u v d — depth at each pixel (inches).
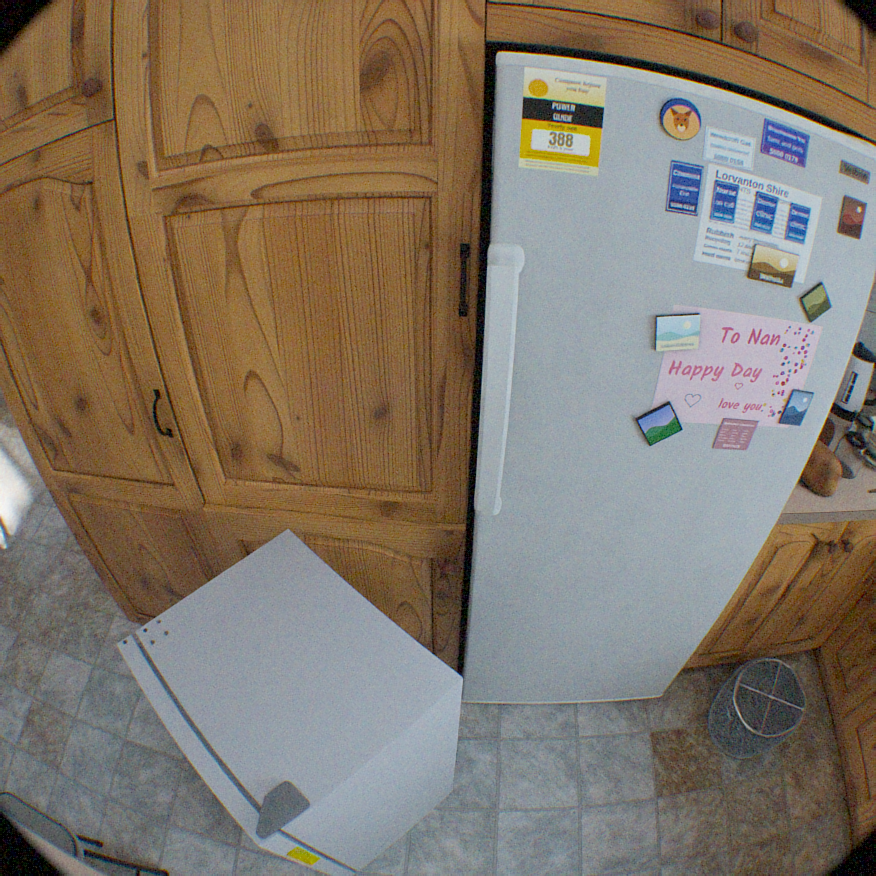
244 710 29.39
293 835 24.66
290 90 24.94
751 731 48.65
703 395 32.11
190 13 21.05
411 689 31.59
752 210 24.35
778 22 19.04
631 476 36.67
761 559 46.80
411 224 30.08
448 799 52.22
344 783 26.21
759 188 23.47
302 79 24.54
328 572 38.97
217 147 27.11
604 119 22.63
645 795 50.74
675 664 53.95
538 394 33.06
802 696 50.85
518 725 60.36
